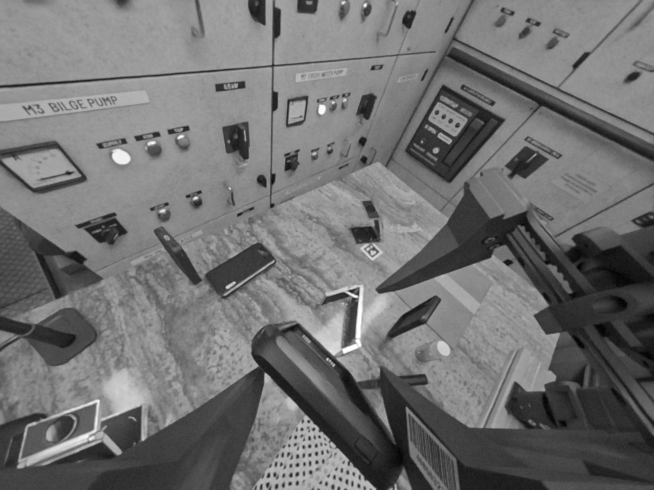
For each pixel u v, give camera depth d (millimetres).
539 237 106
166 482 51
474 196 114
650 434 79
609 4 684
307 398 84
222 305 490
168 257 524
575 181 911
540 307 681
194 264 527
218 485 71
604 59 734
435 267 138
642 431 82
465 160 1125
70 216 440
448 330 568
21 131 326
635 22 670
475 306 627
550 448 86
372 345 510
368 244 675
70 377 376
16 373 366
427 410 75
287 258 589
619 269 87
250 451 372
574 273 95
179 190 562
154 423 367
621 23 685
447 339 553
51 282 1132
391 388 92
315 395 84
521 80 846
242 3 396
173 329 445
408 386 90
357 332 455
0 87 293
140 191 498
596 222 928
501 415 448
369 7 560
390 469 79
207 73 432
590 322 85
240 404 83
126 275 483
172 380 401
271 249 594
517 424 445
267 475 355
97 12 300
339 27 556
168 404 383
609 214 892
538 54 821
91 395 370
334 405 84
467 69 976
